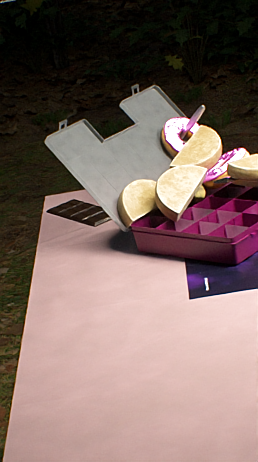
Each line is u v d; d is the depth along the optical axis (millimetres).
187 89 6854
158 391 1984
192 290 2305
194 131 2712
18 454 1881
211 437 1832
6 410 4017
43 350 2186
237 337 2106
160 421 1898
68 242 2628
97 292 2370
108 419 1930
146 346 2132
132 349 2131
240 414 1877
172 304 2266
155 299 2298
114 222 2688
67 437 1902
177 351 2096
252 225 2452
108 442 1869
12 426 1961
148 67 6855
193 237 2404
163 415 1913
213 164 2609
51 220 2764
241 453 1780
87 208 2778
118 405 1965
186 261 2431
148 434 1870
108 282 2404
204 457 1787
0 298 4842
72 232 2676
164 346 2121
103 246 2574
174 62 6794
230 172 2526
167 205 2468
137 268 2442
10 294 4859
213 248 2385
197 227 2458
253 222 2448
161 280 2370
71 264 2517
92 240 2615
